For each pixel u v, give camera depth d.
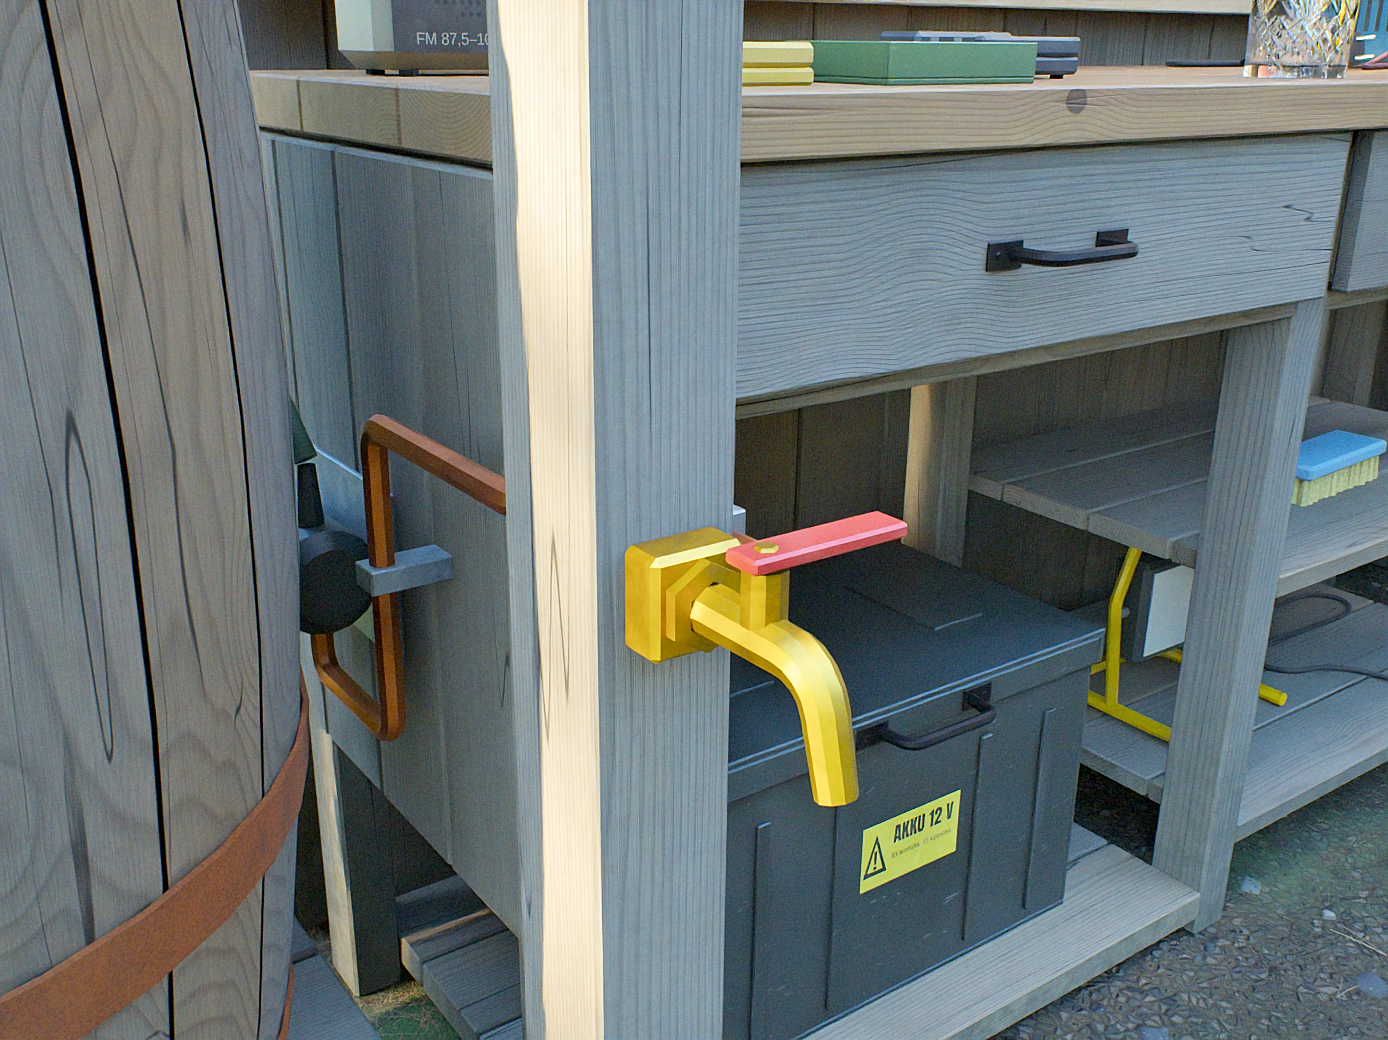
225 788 0.607
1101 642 1.191
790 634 0.473
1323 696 1.575
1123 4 1.548
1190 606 1.255
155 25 0.512
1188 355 1.883
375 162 0.786
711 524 0.544
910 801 1.105
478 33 0.907
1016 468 1.528
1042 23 1.537
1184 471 1.523
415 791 0.932
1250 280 1.029
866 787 1.067
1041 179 0.862
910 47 0.808
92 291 0.491
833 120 0.739
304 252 0.909
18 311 0.460
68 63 0.468
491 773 0.817
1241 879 1.418
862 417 1.546
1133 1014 1.219
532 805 0.600
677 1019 0.616
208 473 0.560
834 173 0.761
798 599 1.244
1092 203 0.897
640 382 0.504
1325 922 1.350
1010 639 1.165
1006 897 1.227
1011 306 0.879
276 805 0.658
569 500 0.519
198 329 0.546
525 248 0.509
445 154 0.727
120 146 0.493
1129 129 0.884
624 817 0.562
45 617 0.489
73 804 0.517
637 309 0.494
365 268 0.828
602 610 0.524
